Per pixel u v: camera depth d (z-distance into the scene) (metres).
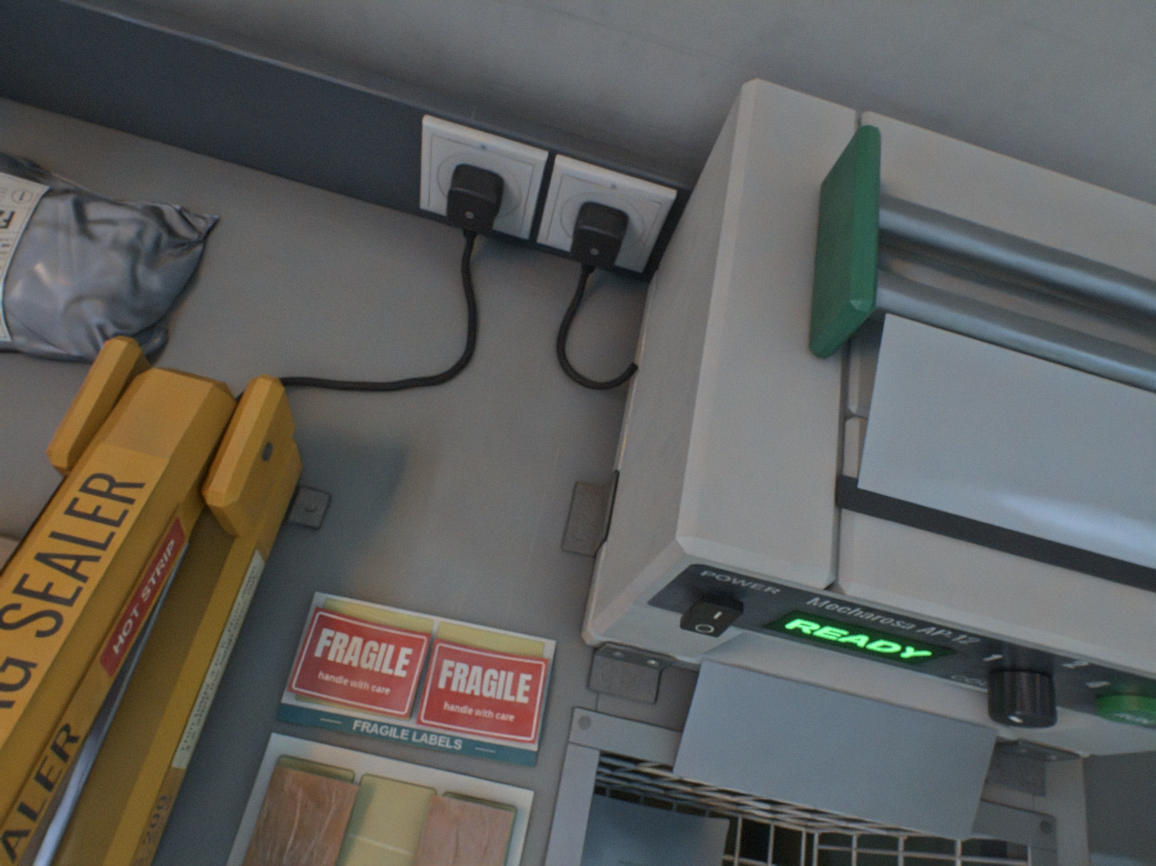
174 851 0.417
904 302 0.355
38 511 0.472
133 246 0.513
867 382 0.367
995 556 0.342
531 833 0.455
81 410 0.384
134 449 0.369
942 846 0.772
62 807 0.361
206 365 0.531
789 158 0.418
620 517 0.465
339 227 0.597
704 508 0.324
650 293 0.596
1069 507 0.352
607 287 0.624
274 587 0.482
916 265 0.404
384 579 0.497
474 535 0.521
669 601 0.379
